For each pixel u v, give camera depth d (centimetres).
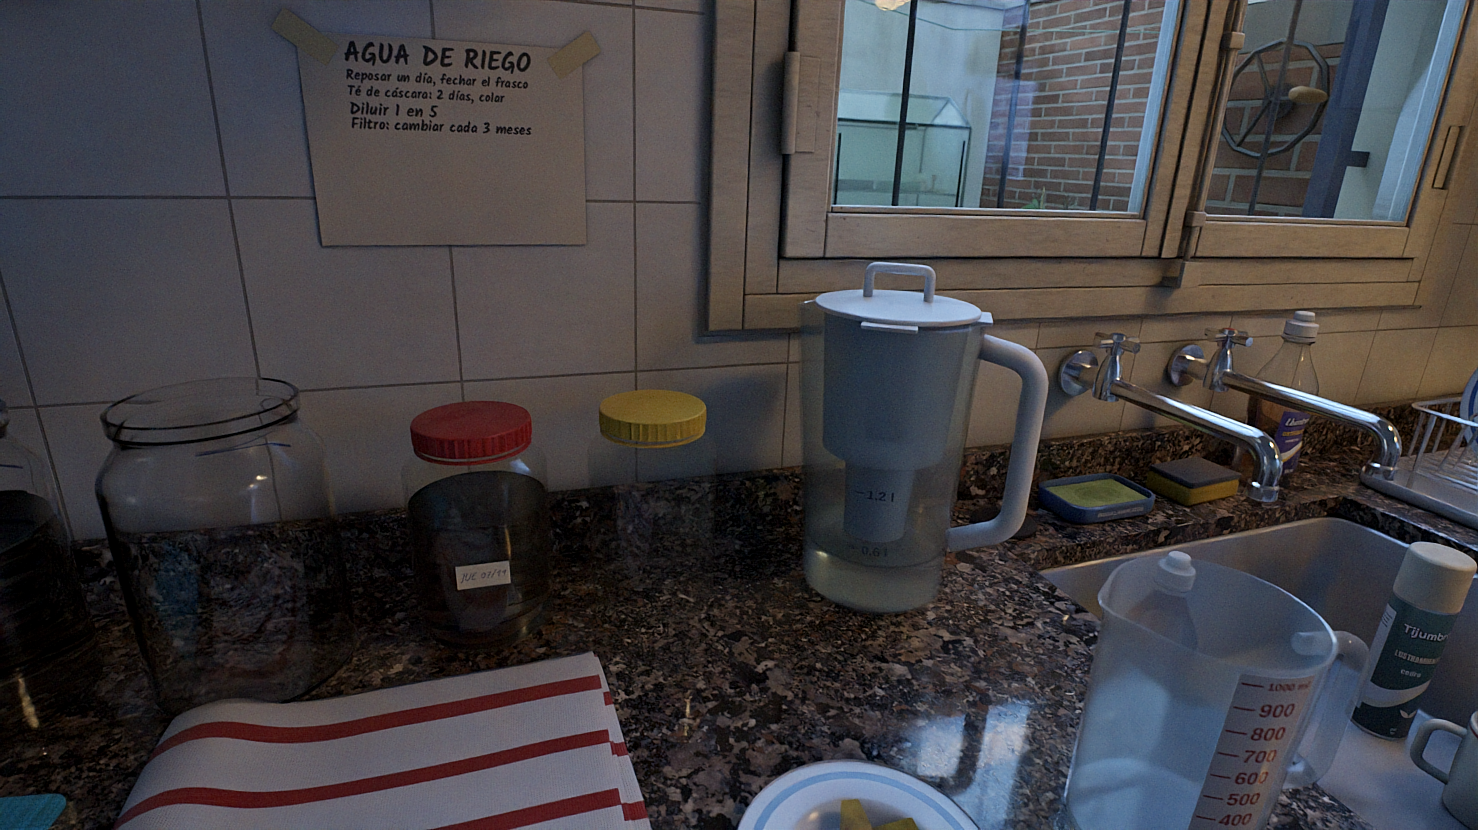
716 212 63.9
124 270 51.9
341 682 51.2
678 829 41.1
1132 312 83.4
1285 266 89.5
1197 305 86.5
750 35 60.2
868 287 58.9
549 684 51.0
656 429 54.3
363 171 54.8
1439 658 74.1
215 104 50.7
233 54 50.1
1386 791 70.5
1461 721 77.7
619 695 51.3
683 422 55.0
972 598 64.5
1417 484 91.8
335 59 52.0
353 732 46.2
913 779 43.1
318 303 56.8
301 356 57.6
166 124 50.1
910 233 69.9
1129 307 83.1
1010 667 55.7
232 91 50.8
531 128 57.7
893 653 56.9
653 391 61.3
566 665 53.2
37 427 53.1
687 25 59.3
